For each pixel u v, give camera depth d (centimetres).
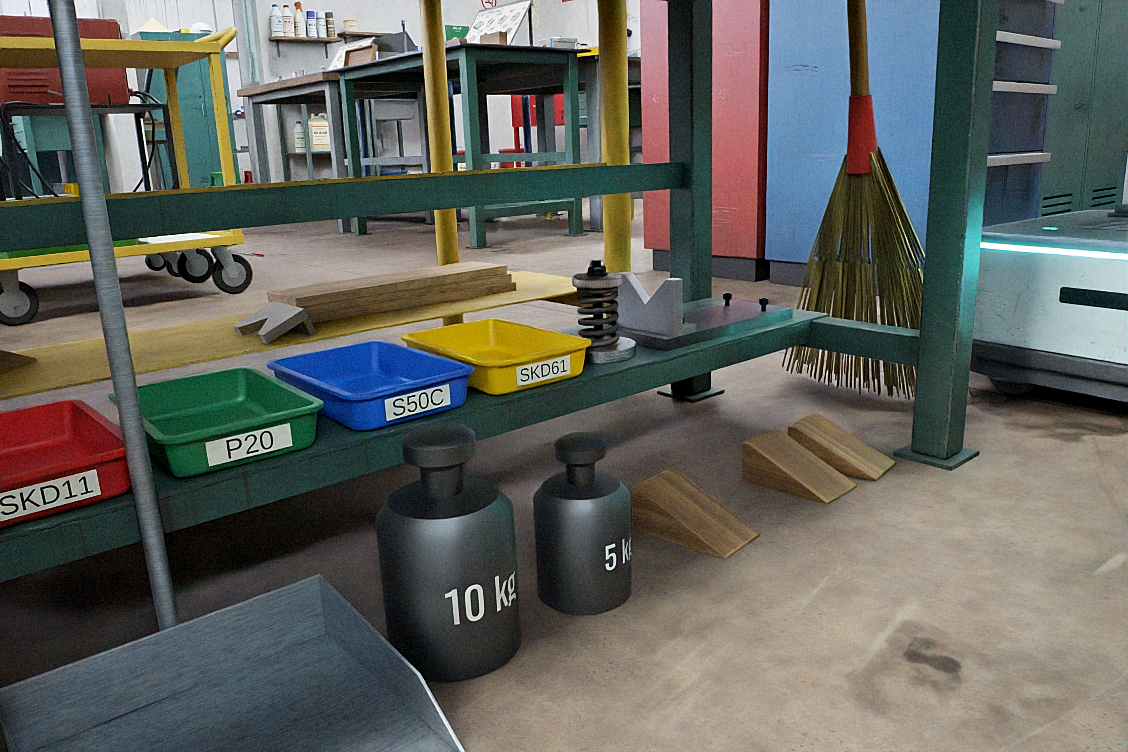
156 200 83.2
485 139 471.5
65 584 85.5
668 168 129.6
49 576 87.2
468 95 343.7
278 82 464.8
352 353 95.0
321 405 73.2
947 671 66.4
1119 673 65.1
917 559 84.5
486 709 64.4
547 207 381.2
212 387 85.2
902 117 206.6
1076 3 255.9
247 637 70.0
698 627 74.3
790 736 60.1
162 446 66.8
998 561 83.3
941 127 100.0
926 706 62.6
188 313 235.7
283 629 72.1
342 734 61.6
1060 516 92.4
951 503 97.0
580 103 664.1
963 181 99.3
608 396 95.6
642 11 261.6
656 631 74.0
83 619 78.7
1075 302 120.2
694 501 92.6
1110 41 279.5
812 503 98.6
